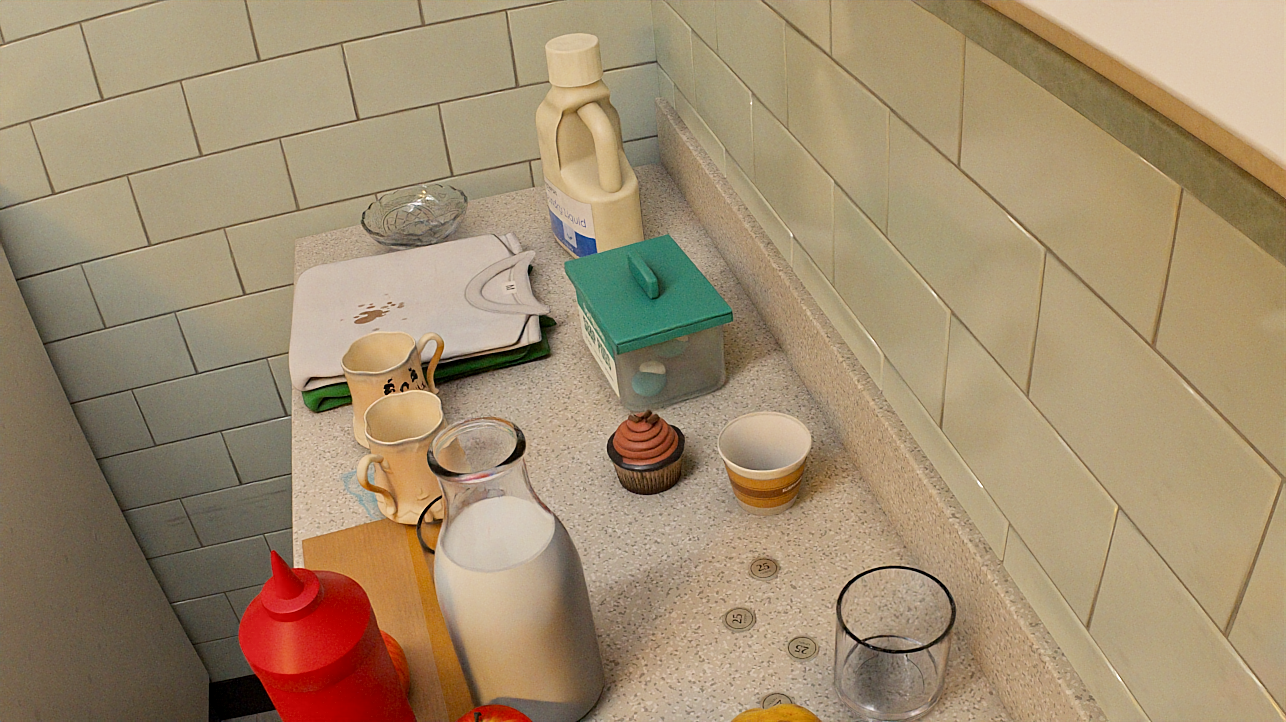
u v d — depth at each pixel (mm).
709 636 816
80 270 1340
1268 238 404
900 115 733
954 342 733
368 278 1207
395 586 873
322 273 1213
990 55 595
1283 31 85
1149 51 105
